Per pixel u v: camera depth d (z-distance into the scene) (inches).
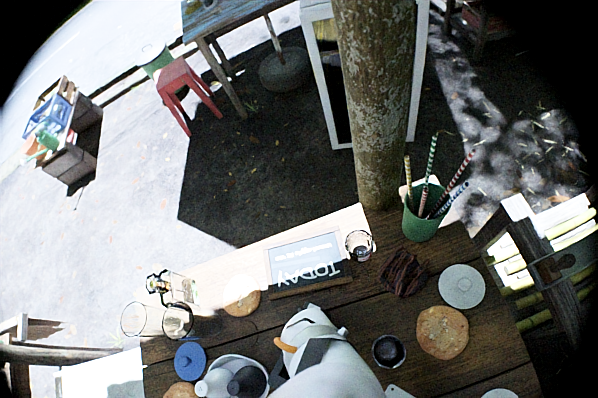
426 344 17.11
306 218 63.20
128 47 122.73
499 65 62.05
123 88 108.02
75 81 130.65
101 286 75.22
